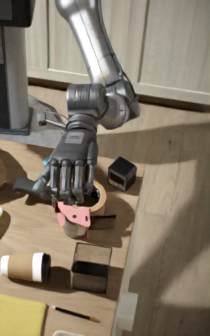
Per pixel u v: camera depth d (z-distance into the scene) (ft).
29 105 9.661
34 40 10.145
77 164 4.895
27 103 9.193
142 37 9.677
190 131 10.432
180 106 10.702
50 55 10.316
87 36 6.460
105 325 5.371
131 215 5.949
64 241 5.815
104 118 5.676
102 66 6.372
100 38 6.430
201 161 10.102
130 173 5.932
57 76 10.569
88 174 4.918
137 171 6.218
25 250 5.774
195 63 9.800
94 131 5.191
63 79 10.586
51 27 9.920
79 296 5.519
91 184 4.909
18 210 6.006
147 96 10.706
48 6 9.657
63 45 10.115
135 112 6.244
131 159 10.154
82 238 5.814
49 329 5.363
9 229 5.896
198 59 9.735
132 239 6.335
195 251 9.239
